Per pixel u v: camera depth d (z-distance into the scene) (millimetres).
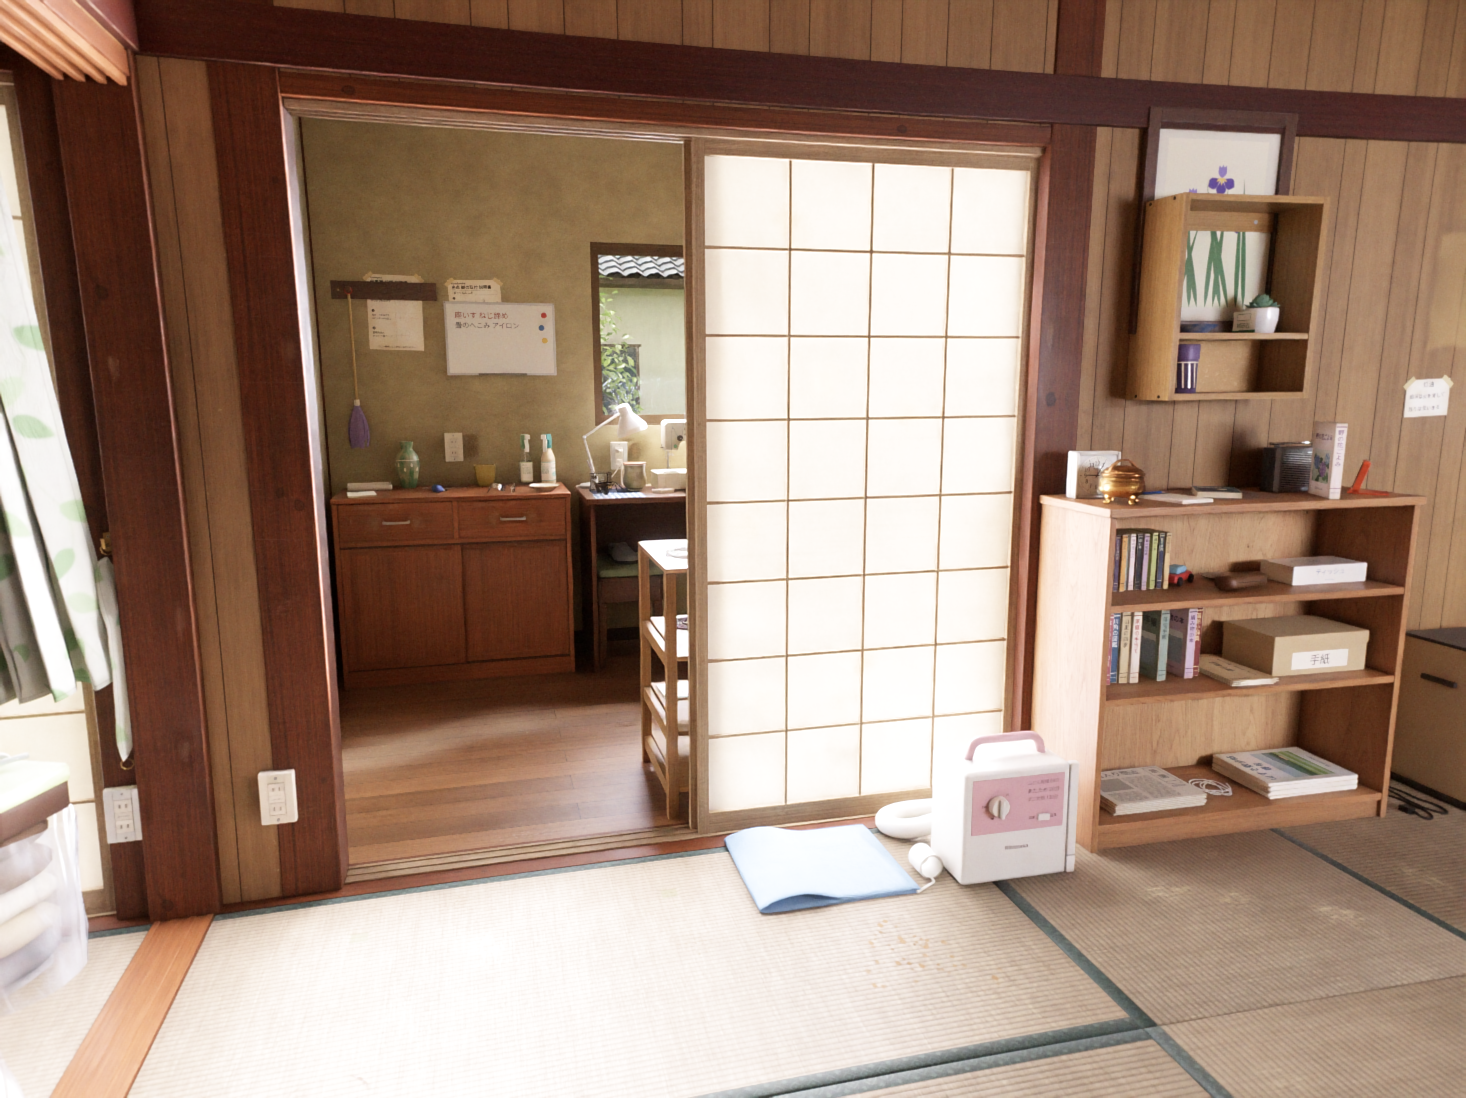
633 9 2209
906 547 2647
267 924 2218
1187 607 2479
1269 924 2215
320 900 2313
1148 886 2369
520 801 2832
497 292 4163
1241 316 2586
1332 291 2794
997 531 2709
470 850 2544
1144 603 2452
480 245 4116
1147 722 2855
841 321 2497
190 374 2106
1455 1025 1891
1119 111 2519
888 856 2491
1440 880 2418
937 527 2650
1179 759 2905
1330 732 2885
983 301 2586
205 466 2142
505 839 2602
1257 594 2553
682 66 2233
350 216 3977
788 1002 1929
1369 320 2841
